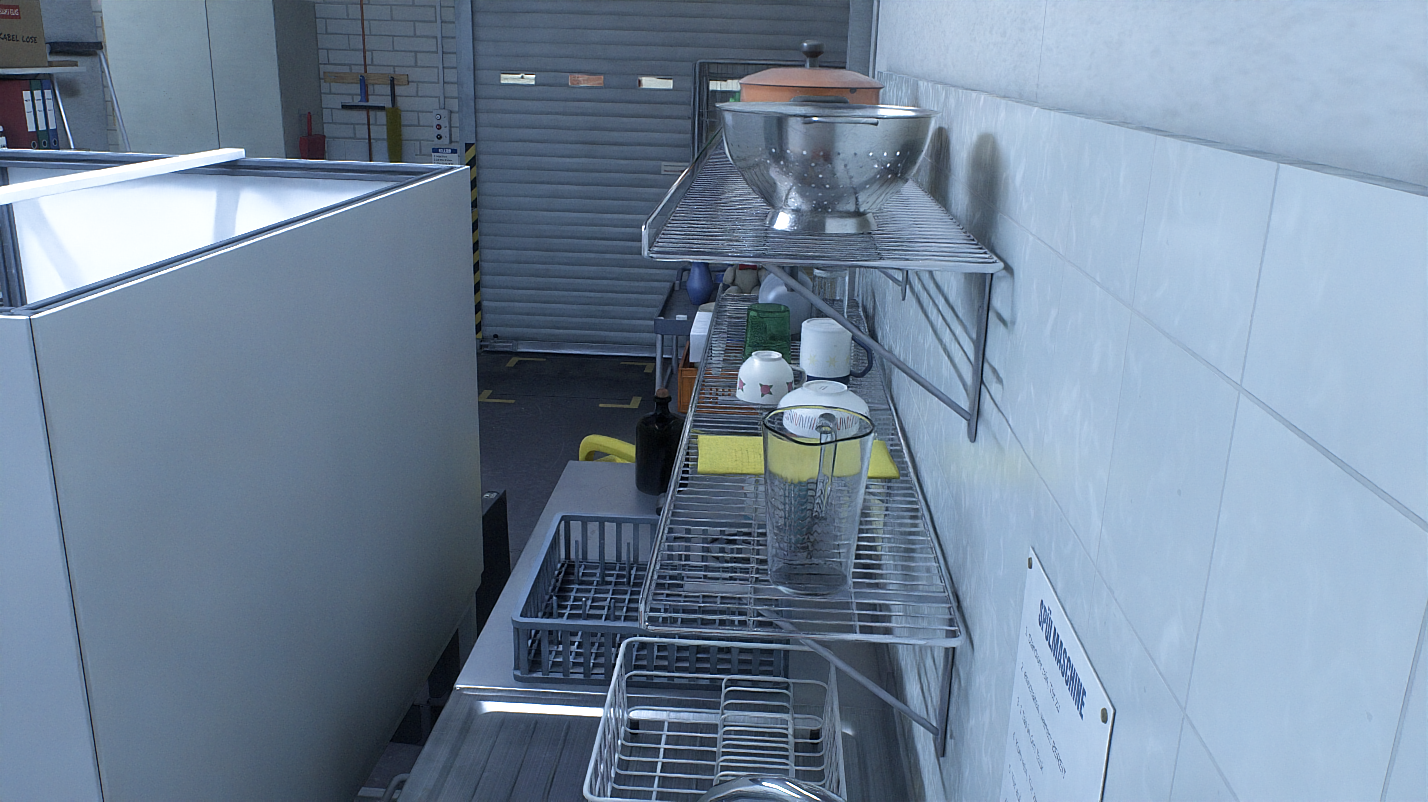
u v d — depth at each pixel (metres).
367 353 1.639
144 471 1.083
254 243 1.280
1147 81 0.656
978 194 1.081
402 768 2.931
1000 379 0.943
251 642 1.321
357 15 6.394
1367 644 0.361
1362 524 0.367
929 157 1.436
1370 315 0.367
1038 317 0.819
